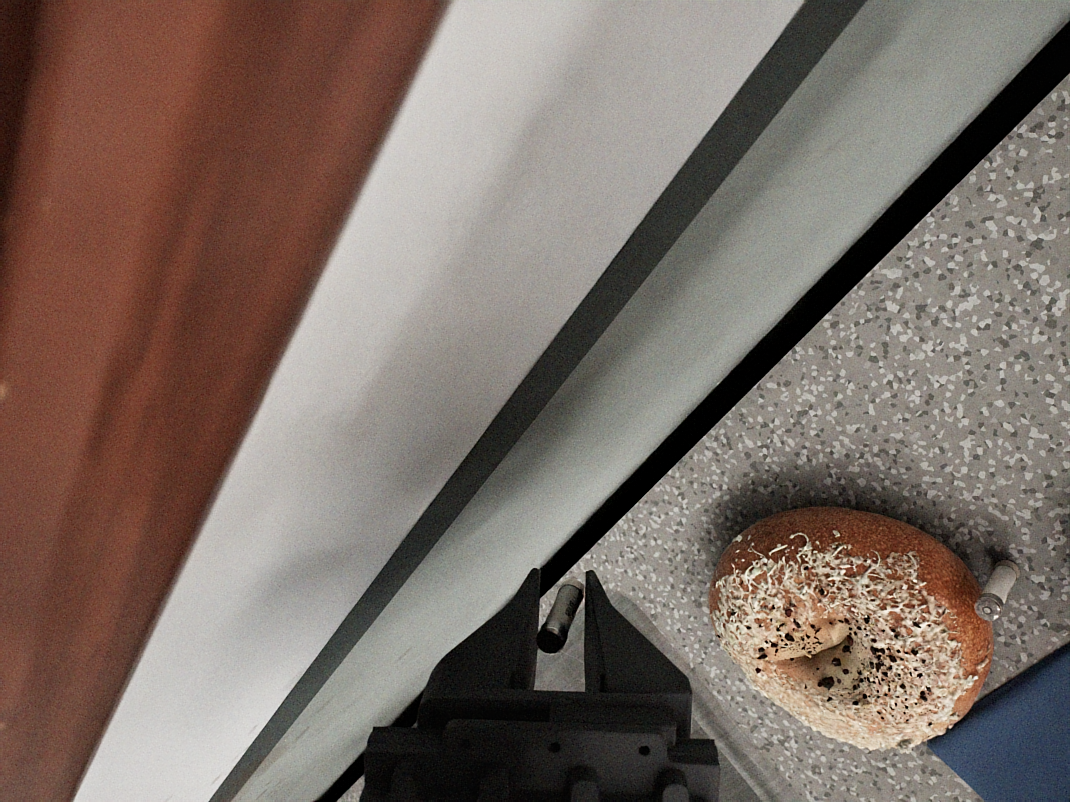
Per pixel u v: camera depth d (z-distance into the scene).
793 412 0.372
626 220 0.164
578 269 0.168
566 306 0.180
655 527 0.433
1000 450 0.326
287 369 0.122
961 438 0.334
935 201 0.419
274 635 0.229
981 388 0.324
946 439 0.337
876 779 0.397
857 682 0.349
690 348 0.300
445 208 0.116
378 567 0.247
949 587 0.325
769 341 0.414
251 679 0.251
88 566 0.086
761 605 0.360
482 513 0.283
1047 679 0.337
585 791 0.191
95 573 0.088
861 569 0.333
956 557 0.337
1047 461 0.318
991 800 0.364
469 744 0.198
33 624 0.089
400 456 0.184
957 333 0.324
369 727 0.573
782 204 0.231
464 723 0.197
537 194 0.131
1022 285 0.307
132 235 0.056
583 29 0.105
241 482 0.141
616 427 0.323
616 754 0.195
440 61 0.092
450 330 0.149
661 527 0.430
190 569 0.155
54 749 0.120
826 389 0.360
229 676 0.232
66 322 0.061
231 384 0.075
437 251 0.124
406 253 0.119
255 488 0.146
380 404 0.154
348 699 0.409
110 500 0.078
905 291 0.331
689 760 0.196
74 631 0.095
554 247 0.151
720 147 0.167
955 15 0.202
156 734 0.228
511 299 0.157
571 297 0.178
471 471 0.232
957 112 0.289
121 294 0.060
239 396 0.077
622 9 0.107
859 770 0.401
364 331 0.128
